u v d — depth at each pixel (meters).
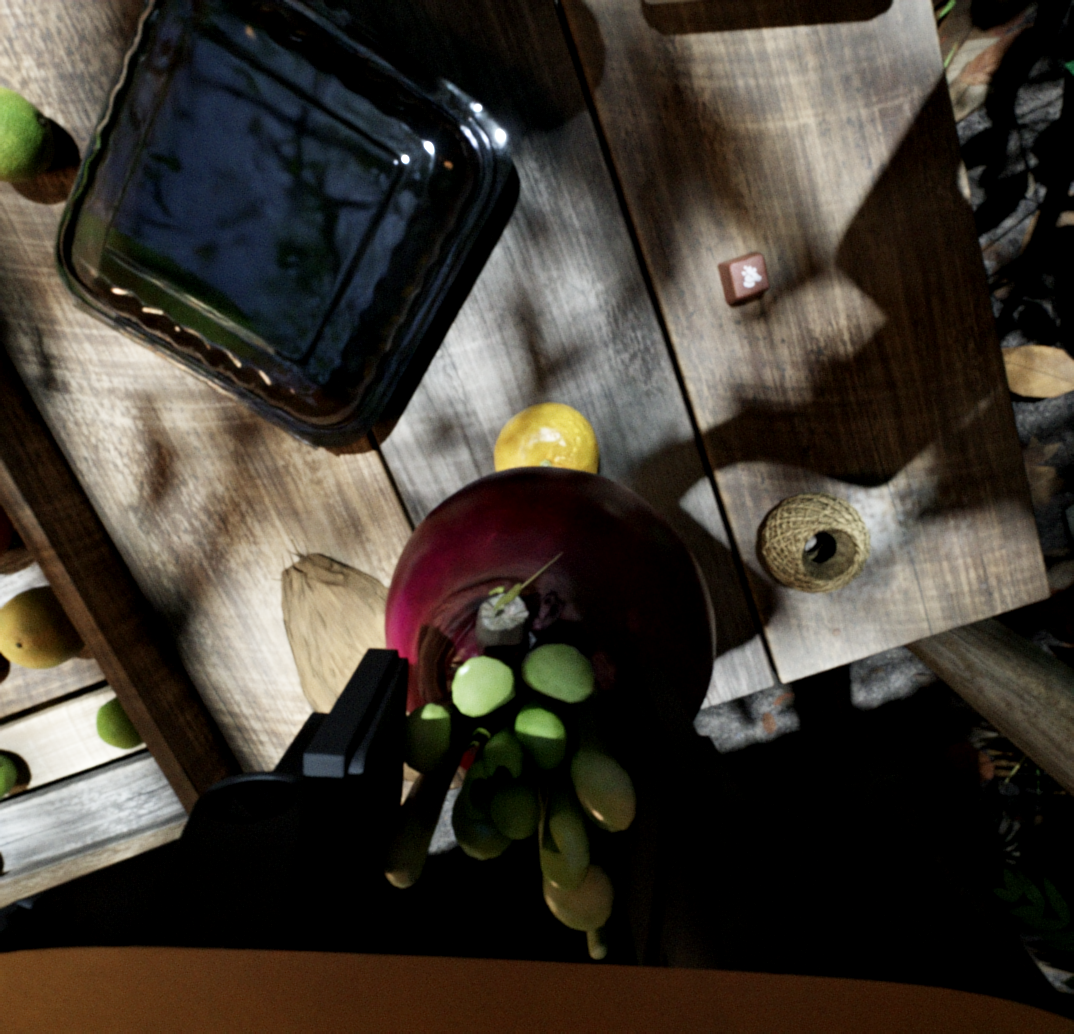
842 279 0.446
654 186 0.434
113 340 0.469
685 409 0.473
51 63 0.425
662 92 0.420
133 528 0.505
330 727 0.091
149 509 0.501
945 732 1.424
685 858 0.083
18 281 0.460
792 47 0.412
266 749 0.552
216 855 0.069
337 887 0.086
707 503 0.489
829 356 0.459
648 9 0.409
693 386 0.467
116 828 0.607
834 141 0.425
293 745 0.101
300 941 0.080
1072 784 0.508
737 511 0.489
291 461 0.489
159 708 0.500
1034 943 1.518
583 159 0.432
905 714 1.443
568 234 0.444
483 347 0.464
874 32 0.409
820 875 0.073
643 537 0.149
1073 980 0.963
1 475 0.446
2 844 0.615
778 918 0.066
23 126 0.400
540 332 0.460
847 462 0.478
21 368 0.476
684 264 0.446
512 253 0.448
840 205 0.435
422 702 0.159
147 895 0.070
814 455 0.477
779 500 0.486
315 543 0.505
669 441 0.478
